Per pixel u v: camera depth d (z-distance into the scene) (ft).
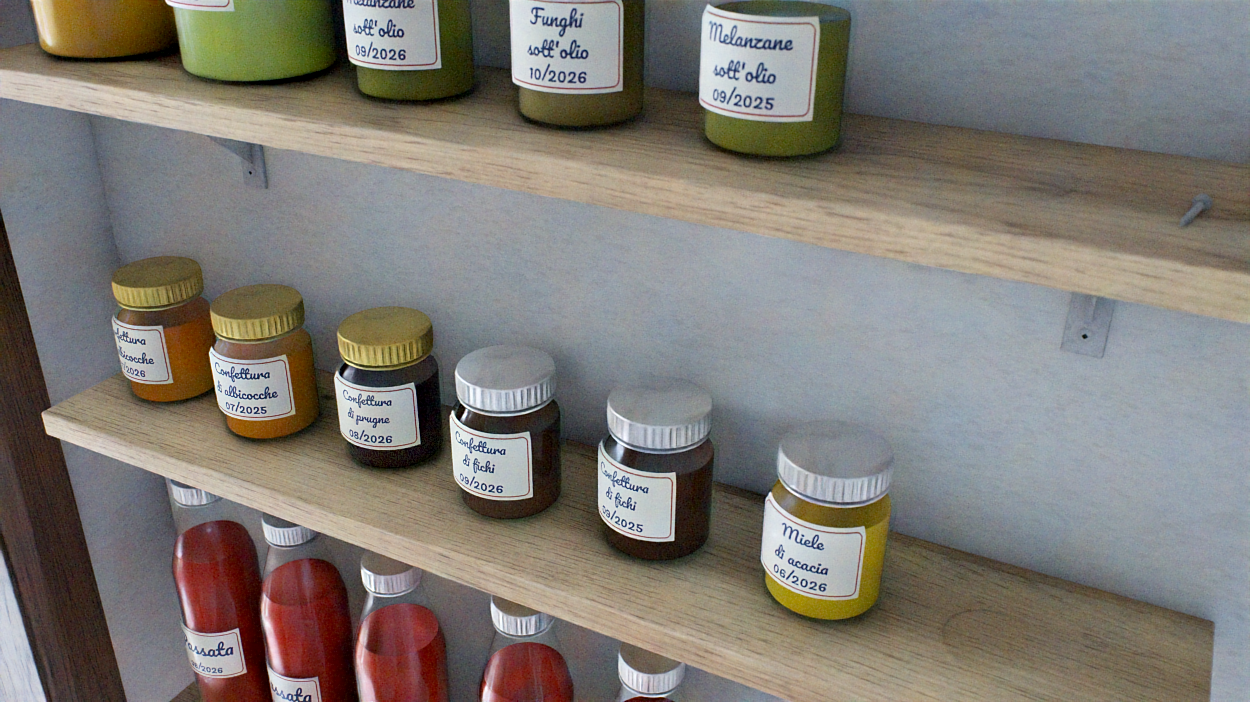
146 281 2.703
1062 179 1.694
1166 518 2.068
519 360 2.342
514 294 2.579
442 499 2.448
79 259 3.091
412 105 2.065
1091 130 1.861
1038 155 1.803
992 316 2.069
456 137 1.880
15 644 3.263
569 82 1.856
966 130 1.932
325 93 2.142
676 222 2.302
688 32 2.123
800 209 1.608
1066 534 2.175
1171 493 2.045
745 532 2.345
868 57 1.984
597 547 2.297
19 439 3.009
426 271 2.677
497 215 2.510
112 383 2.913
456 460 2.351
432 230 2.617
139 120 2.183
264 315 2.534
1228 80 1.739
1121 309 1.955
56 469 3.136
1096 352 1.992
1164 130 1.810
